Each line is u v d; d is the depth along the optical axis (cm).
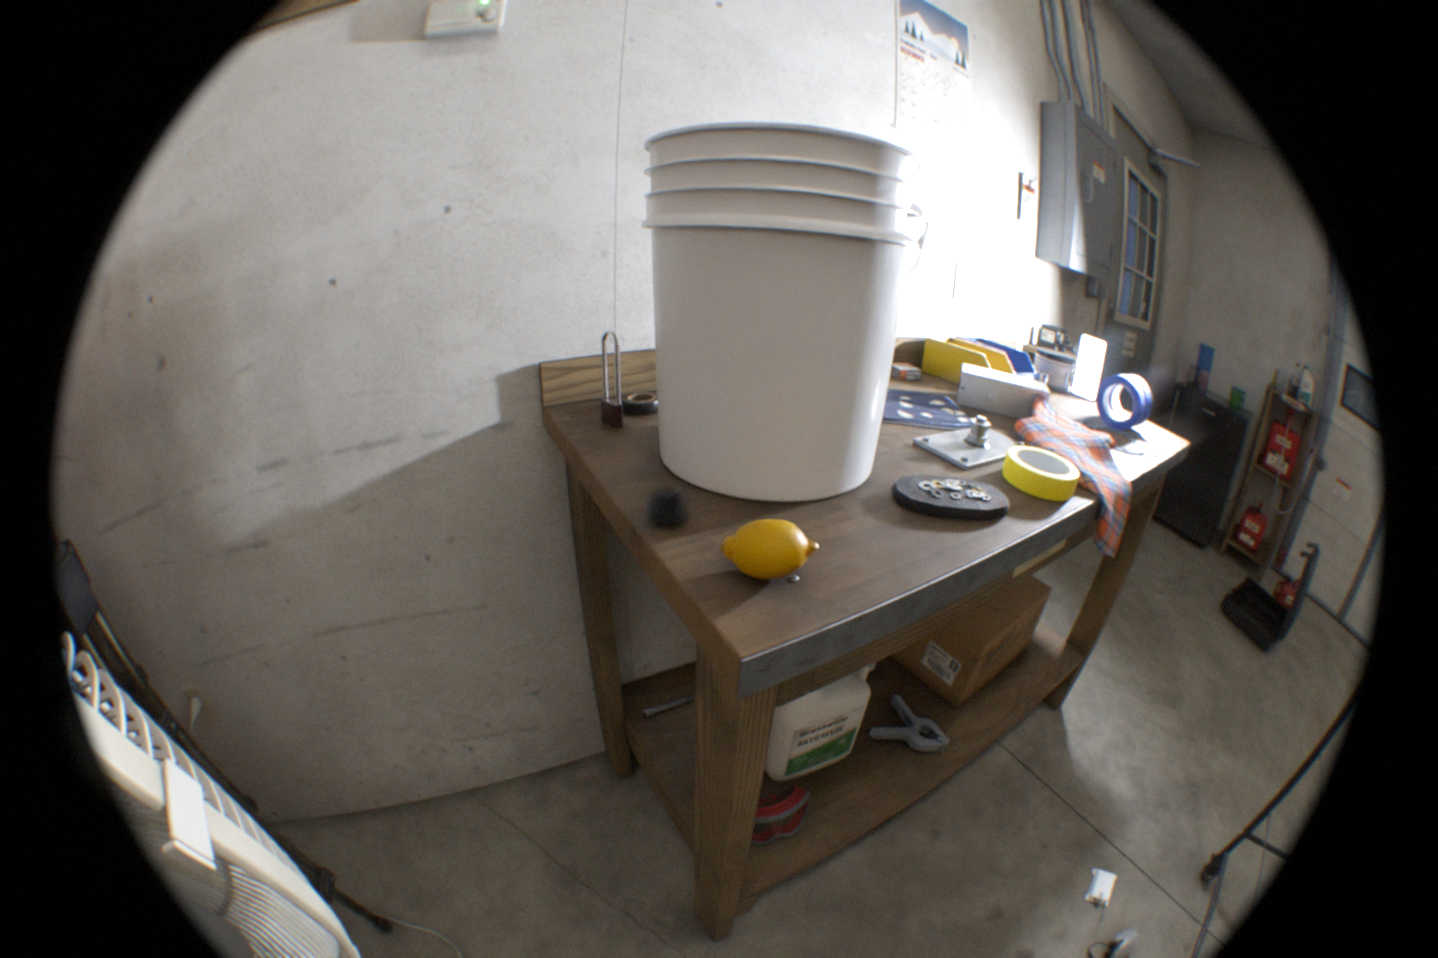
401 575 82.7
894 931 83.0
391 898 78.9
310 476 67.4
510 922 81.8
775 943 82.9
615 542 102.0
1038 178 114.5
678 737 105.8
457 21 43.7
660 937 83.7
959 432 76.6
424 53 46.5
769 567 41.7
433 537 83.2
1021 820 104.1
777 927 86.4
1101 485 62.0
